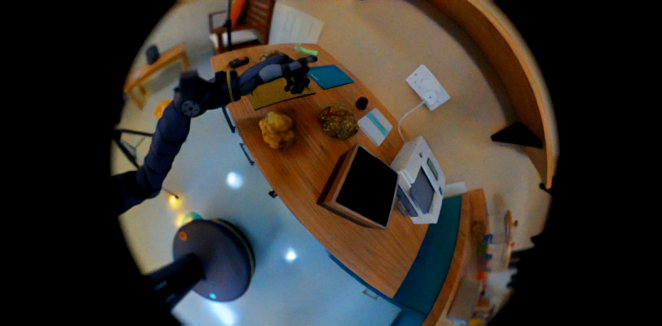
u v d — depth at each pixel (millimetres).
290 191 226
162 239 271
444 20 148
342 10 316
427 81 296
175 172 513
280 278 626
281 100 283
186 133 130
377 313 708
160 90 471
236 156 817
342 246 225
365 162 227
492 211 287
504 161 209
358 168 215
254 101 249
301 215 218
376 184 220
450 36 173
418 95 376
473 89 218
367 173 220
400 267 256
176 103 84
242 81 145
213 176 684
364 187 206
